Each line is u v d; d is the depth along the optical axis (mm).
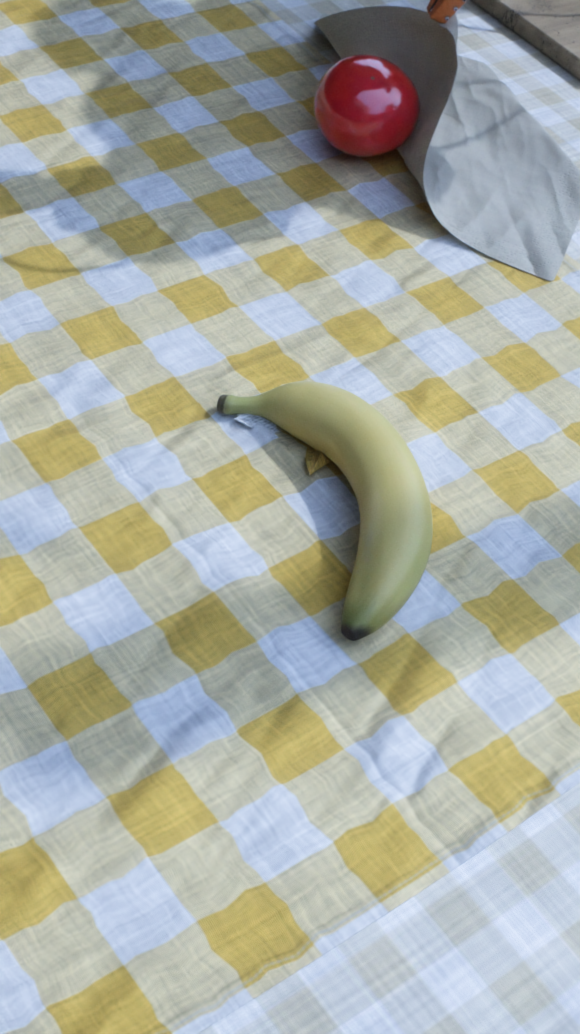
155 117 935
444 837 611
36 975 541
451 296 858
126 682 637
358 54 910
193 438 743
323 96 902
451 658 676
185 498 714
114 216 856
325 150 941
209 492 720
